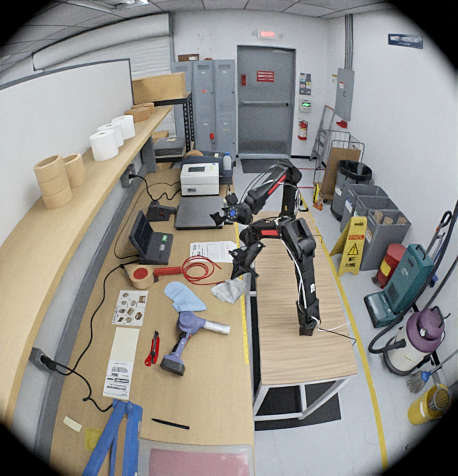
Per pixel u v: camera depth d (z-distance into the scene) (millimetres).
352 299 2106
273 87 3889
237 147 4467
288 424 1321
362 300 2083
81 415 660
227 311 1055
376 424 1177
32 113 664
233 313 1047
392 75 1854
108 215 1439
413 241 1982
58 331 844
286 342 919
